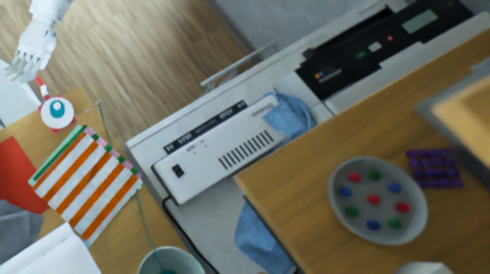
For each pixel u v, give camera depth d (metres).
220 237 1.099
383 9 1.261
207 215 1.113
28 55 1.064
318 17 1.604
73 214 1.078
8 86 1.558
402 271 0.621
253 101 1.206
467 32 1.124
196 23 2.077
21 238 1.045
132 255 1.060
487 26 1.129
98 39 2.039
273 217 0.645
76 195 1.092
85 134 1.139
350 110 0.696
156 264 1.043
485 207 0.661
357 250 0.637
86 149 1.127
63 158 1.118
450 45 1.113
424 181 0.660
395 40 1.138
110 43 2.035
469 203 0.661
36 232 1.066
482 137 0.319
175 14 2.089
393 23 1.151
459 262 0.638
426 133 0.689
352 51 1.127
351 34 1.259
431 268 0.592
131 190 1.099
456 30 1.125
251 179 0.660
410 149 0.675
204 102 1.203
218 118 1.151
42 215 1.080
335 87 1.096
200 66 2.013
